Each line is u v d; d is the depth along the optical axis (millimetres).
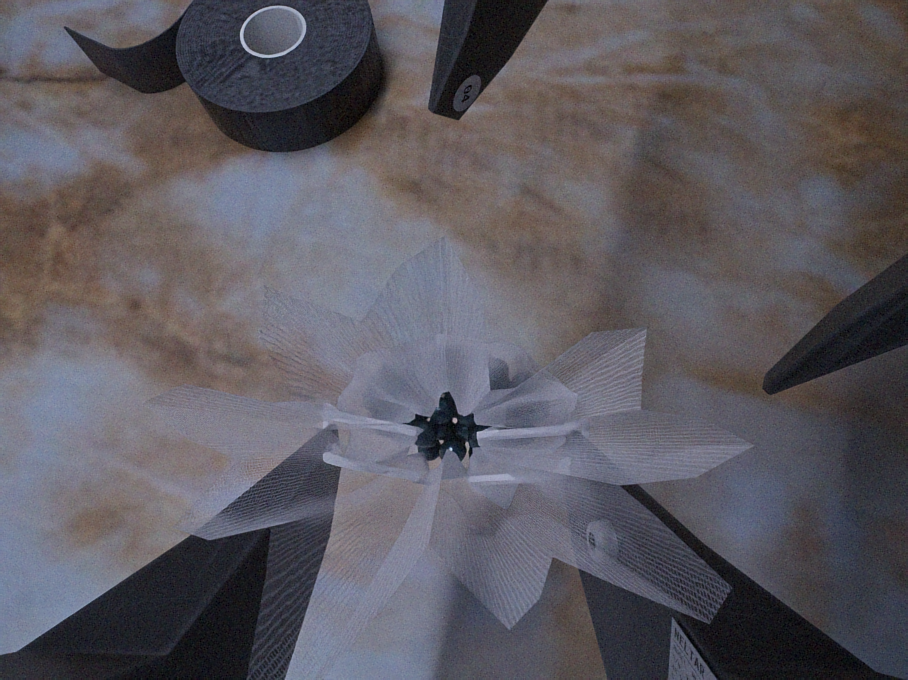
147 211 244
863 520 189
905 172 230
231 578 73
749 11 260
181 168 251
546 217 232
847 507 191
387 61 263
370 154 247
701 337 212
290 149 248
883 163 231
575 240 228
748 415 202
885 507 190
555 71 256
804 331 211
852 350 81
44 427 216
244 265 233
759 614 67
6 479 210
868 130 237
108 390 219
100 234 242
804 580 184
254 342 222
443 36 104
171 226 241
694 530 191
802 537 188
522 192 237
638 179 236
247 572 77
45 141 260
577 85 253
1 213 248
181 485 206
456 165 243
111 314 230
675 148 239
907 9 256
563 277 223
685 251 224
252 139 244
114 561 199
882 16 255
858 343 80
